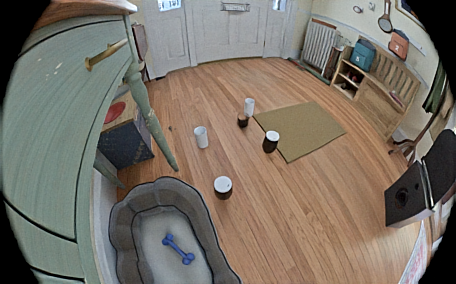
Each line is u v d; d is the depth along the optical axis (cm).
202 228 50.6
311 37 154.5
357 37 95.2
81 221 5.4
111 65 15.0
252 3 117.2
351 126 104.9
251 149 87.5
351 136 96.9
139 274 33.2
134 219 49.1
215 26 133.3
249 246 55.3
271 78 147.5
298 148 86.9
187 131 96.3
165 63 150.9
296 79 151.8
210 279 41.3
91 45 8.4
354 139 94.9
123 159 72.6
